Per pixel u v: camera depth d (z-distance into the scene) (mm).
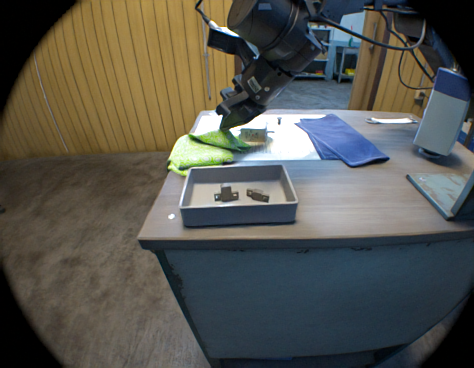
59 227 1332
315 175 327
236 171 300
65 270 1073
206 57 1638
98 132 2028
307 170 339
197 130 480
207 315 363
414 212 257
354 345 493
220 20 1496
